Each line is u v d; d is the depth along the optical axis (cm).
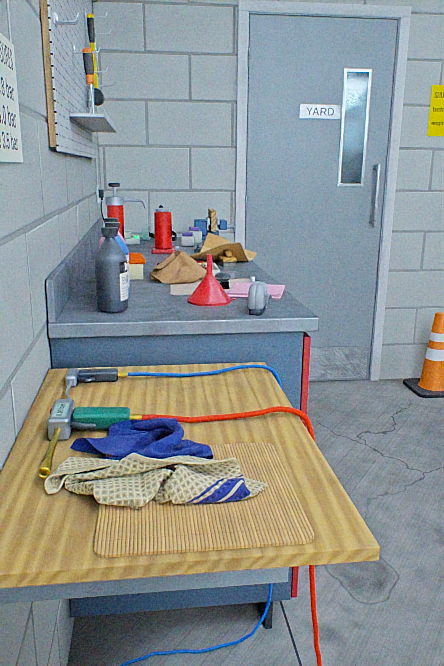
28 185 116.6
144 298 158.9
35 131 126.0
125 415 101.3
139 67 295.1
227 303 152.5
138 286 174.9
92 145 238.4
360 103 312.2
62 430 97.3
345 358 351.6
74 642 158.8
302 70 304.7
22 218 110.0
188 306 150.1
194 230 275.1
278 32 298.4
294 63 303.3
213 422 105.6
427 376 337.1
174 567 68.5
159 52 294.4
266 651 156.3
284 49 300.9
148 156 307.1
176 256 184.9
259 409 111.4
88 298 158.5
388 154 321.5
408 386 344.5
